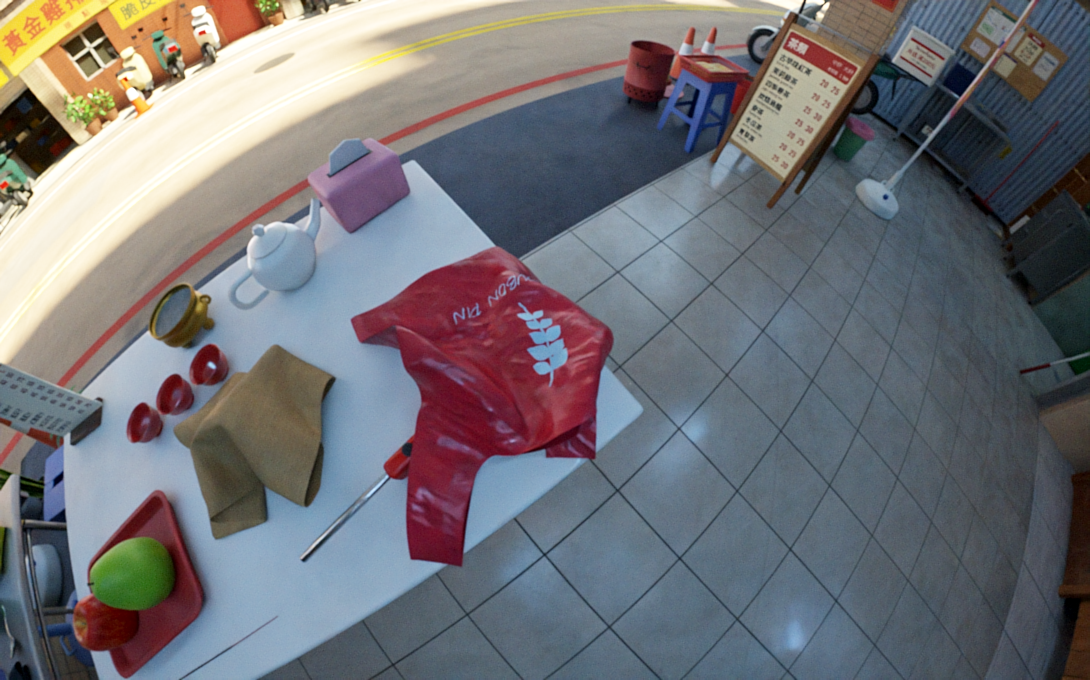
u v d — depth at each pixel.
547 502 0.947
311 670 0.658
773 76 1.227
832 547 0.843
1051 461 0.849
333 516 0.293
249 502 0.269
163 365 0.359
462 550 0.286
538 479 0.321
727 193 1.619
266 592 0.247
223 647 0.209
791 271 1.383
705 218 1.512
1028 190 1.552
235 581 0.247
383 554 0.280
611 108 2.006
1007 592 0.607
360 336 0.363
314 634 0.234
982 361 1.176
